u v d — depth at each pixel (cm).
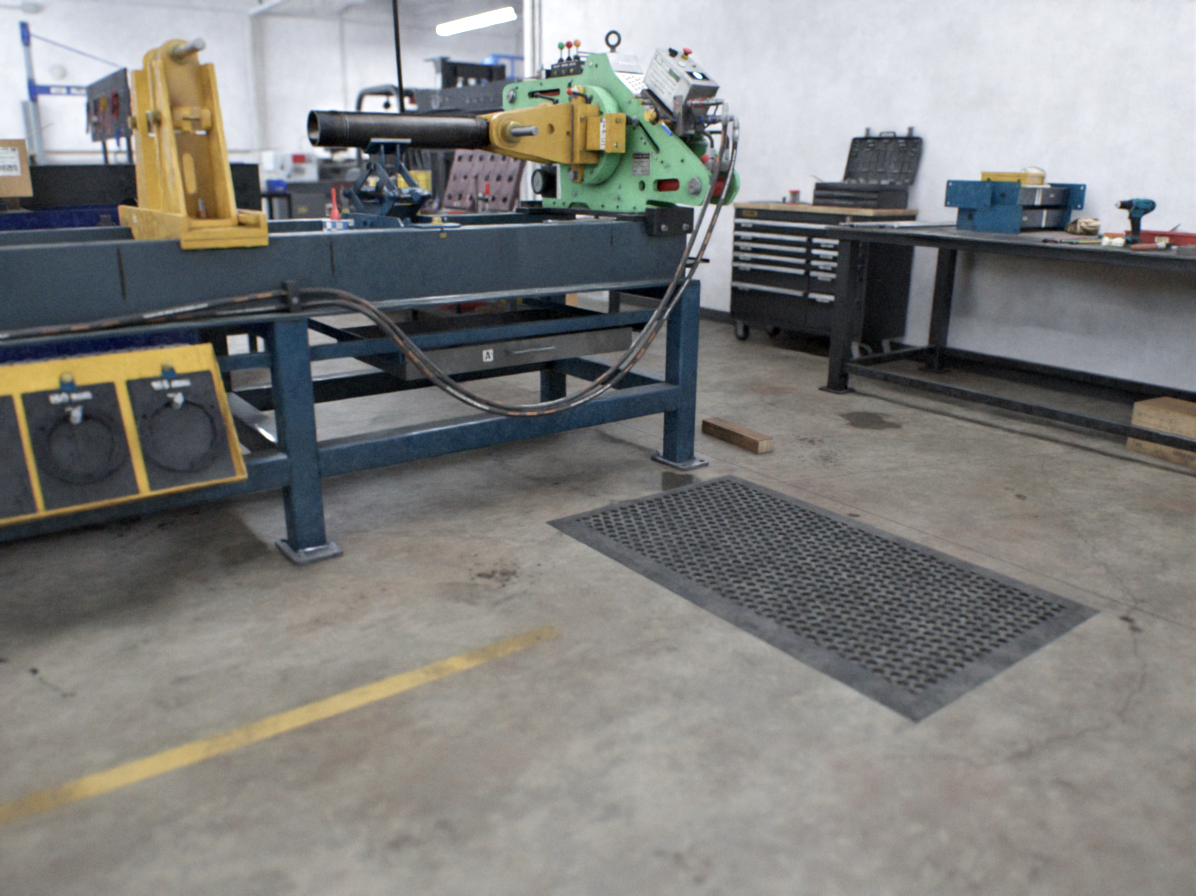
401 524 311.4
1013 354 536.5
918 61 550.7
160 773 180.6
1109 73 463.7
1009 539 303.5
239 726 197.0
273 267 265.5
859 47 582.2
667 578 270.0
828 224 613.5
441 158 963.2
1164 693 212.0
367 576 271.4
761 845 163.9
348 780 180.2
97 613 245.6
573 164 371.1
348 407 462.2
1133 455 397.1
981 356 534.6
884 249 554.8
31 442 221.1
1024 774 183.3
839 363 499.6
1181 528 313.8
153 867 155.5
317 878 154.5
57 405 226.2
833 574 275.3
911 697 209.1
